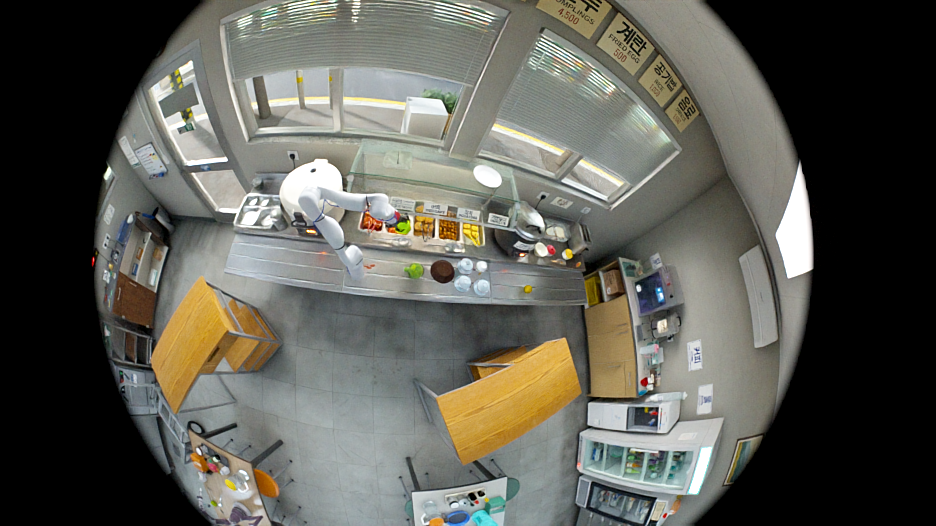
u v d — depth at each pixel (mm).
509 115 1132
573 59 721
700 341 1258
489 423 1087
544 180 1637
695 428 763
